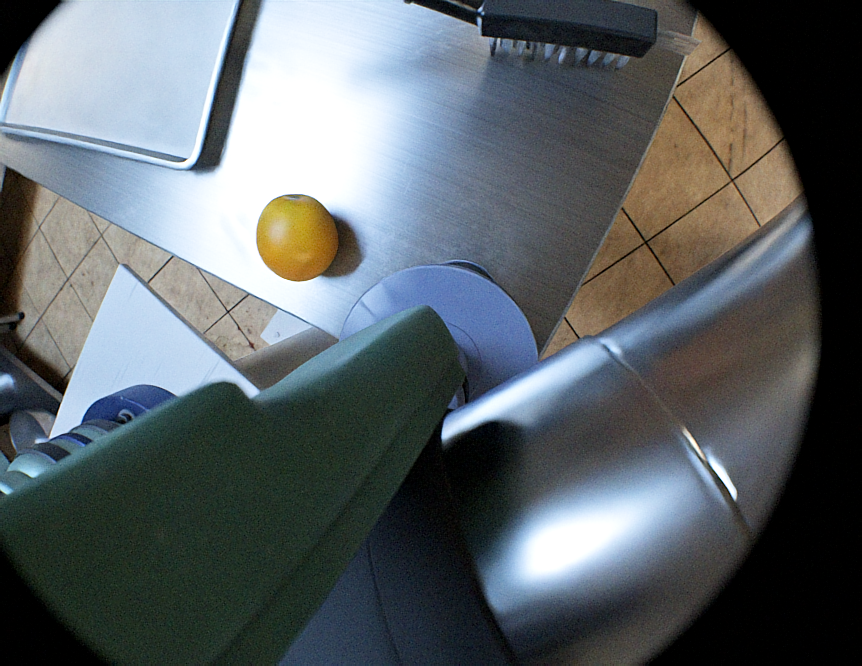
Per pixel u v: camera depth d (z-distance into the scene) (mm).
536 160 280
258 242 282
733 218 947
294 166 328
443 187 300
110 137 370
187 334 415
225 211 351
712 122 921
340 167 318
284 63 316
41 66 385
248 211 345
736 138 909
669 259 1010
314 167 323
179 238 368
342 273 332
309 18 304
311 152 322
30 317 1691
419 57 289
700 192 961
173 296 1441
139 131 360
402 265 318
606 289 1067
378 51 295
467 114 287
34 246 1614
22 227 1621
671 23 237
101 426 364
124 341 441
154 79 347
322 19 302
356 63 301
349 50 301
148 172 366
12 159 419
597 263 1063
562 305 291
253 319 1367
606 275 1061
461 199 298
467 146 291
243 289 359
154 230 374
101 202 388
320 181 324
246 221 347
